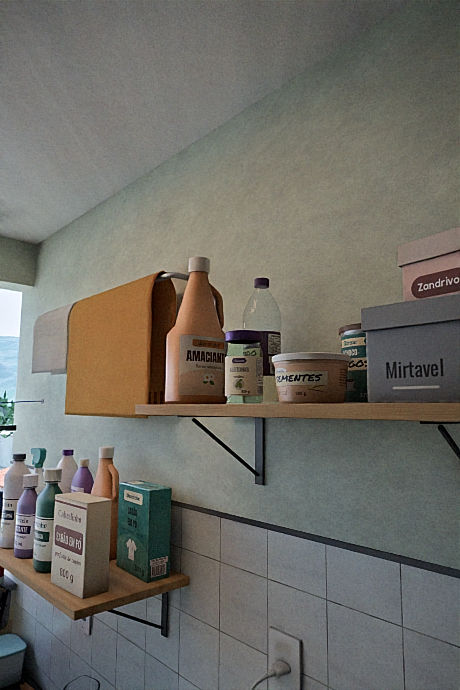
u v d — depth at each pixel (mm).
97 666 1445
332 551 881
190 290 949
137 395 1228
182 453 1237
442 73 810
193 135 1298
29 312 2156
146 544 1135
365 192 901
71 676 1557
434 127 812
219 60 1018
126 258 1550
